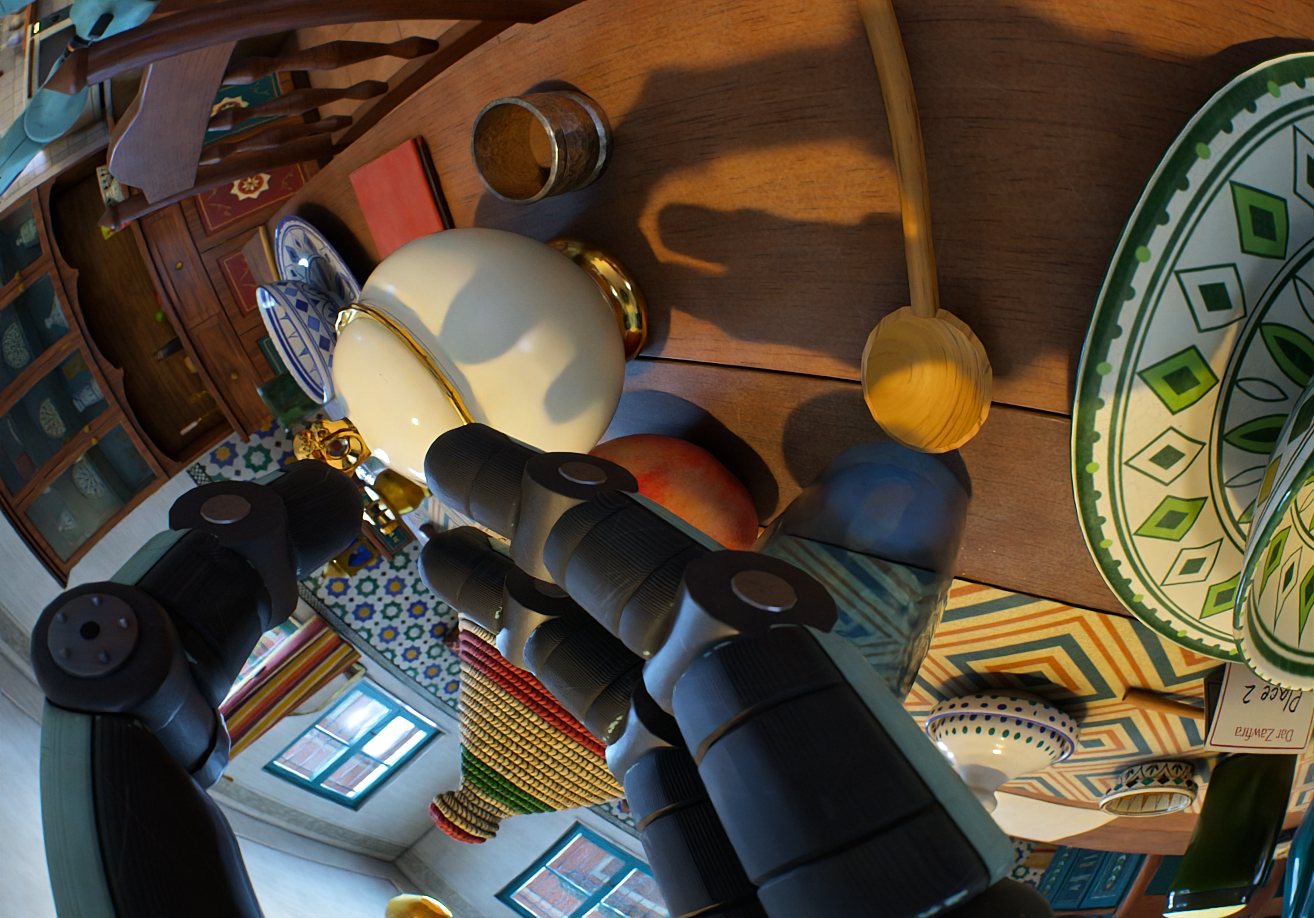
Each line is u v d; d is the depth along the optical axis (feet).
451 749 10.536
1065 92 0.242
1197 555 0.345
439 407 0.475
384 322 0.448
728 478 0.728
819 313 0.545
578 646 0.301
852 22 0.302
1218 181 0.167
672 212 0.561
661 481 0.669
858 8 0.287
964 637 0.728
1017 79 0.261
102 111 2.485
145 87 0.389
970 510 0.586
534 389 0.493
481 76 0.546
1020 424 0.476
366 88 1.092
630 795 0.227
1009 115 0.290
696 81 0.425
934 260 0.385
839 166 0.418
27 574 3.050
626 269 0.653
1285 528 0.222
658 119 0.481
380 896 6.586
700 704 0.185
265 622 0.222
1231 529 0.320
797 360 0.604
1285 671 0.172
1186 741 0.495
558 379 0.502
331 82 4.114
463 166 0.690
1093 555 0.425
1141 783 0.535
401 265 0.478
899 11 0.271
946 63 0.288
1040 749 0.601
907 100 0.303
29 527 2.797
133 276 4.185
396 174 0.755
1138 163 0.241
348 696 8.398
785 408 0.666
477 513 0.317
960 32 0.257
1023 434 0.481
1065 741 0.616
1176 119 0.186
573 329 0.506
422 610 9.488
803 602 0.229
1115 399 0.335
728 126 0.447
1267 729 0.243
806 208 0.469
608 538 0.263
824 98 0.375
